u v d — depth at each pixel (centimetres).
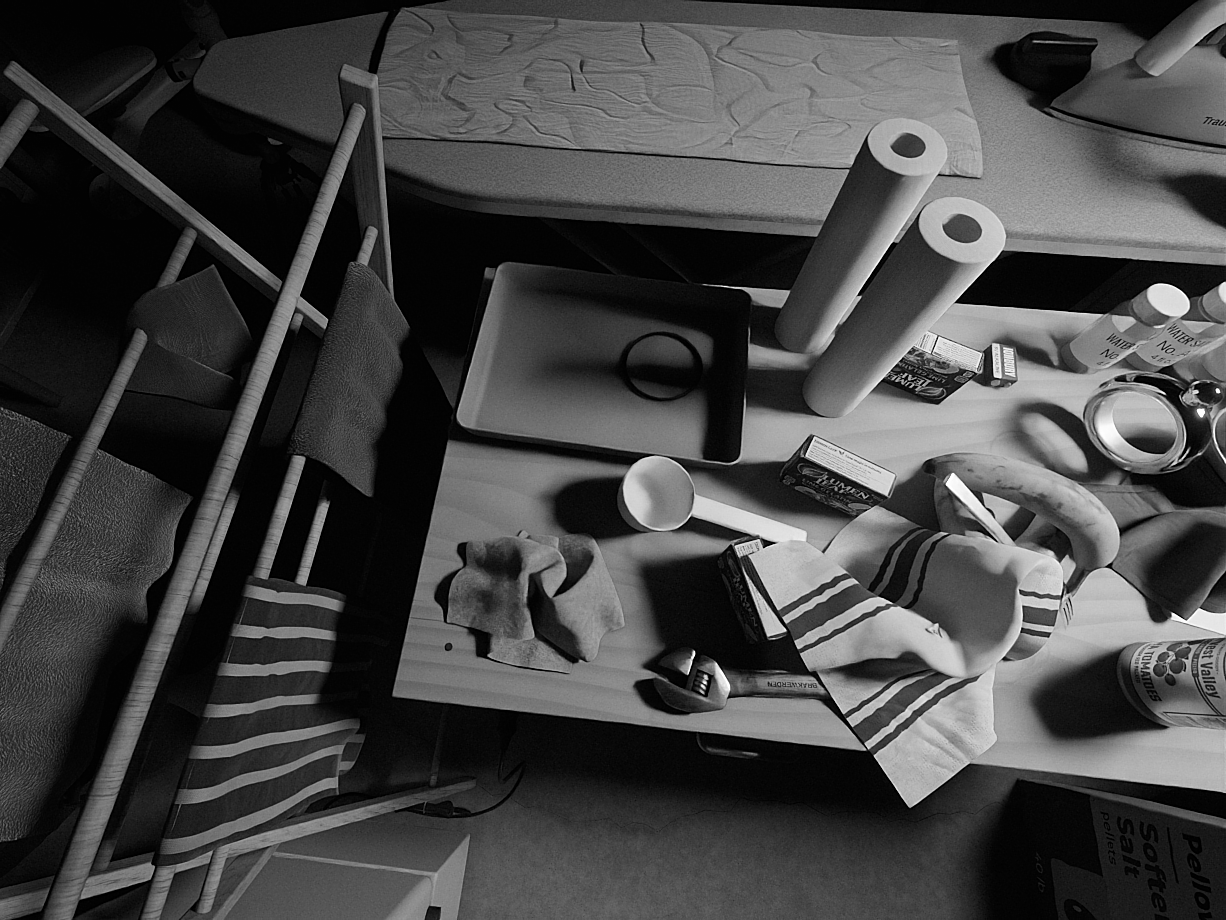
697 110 67.7
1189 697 45.2
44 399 149.6
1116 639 52.6
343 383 57.6
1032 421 61.0
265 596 48.8
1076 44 67.0
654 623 53.6
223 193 182.1
